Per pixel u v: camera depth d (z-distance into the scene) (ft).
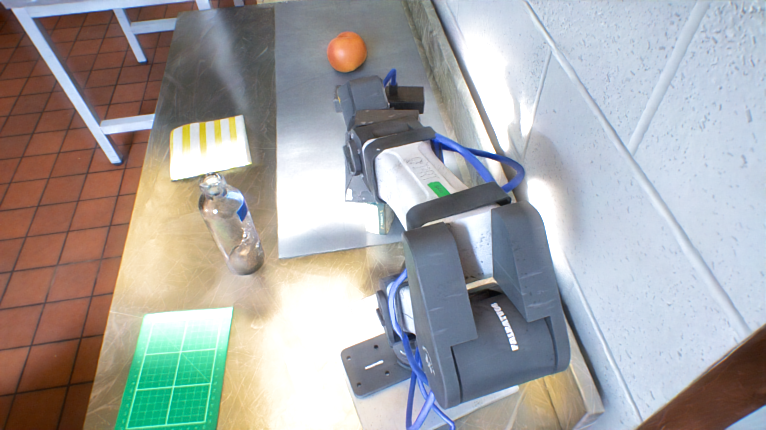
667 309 1.414
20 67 8.788
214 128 3.256
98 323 5.530
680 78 1.232
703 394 1.442
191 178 3.007
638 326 1.576
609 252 1.693
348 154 1.758
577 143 1.814
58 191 6.837
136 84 8.381
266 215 2.809
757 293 1.085
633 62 1.414
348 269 2.562
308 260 2.604
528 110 2.232
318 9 4.246
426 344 1.087
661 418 1.596
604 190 1.670
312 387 2.174
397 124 1.651
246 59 3.808
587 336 1.950
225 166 3.025
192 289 2.507
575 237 1.936
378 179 1.524
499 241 1.086
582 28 1.667
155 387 2.182
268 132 3.259
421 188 1.243
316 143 3.166
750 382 1.421
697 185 1.224
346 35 3.542
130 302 2.468
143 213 2.839
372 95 1.829
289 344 2.306
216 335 2.334
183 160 3.048
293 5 4.300
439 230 1.032
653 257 1.446
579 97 1.752
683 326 1.353
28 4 5.236
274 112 3.390
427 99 3.425
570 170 1.900
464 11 3.022
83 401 4.978
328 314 2.363
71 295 5.769
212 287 2.512
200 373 2.217
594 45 1.607
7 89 8.378
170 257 2.637
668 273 1.387
